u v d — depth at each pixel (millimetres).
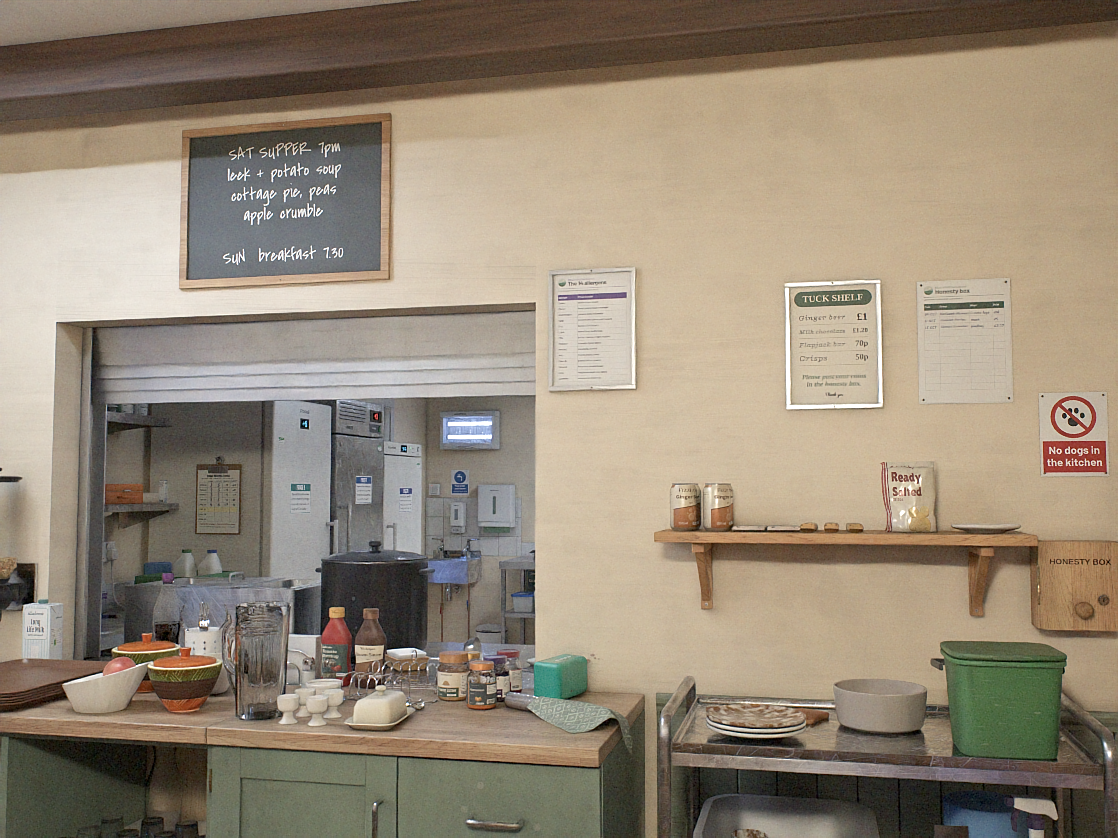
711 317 2763
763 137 2761
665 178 2813
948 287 2632
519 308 2971
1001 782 2007
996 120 2634
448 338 3083
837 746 2176
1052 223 2590
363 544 5787
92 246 3195
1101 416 2536
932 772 2035
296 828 2325
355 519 5691
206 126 3132
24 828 2564
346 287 3000
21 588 3164
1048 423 2562
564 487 2823
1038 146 2608
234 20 2706
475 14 2559
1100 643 2509
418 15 2593
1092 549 2439
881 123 2696
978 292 2616
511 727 2352
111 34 2786
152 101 2855
